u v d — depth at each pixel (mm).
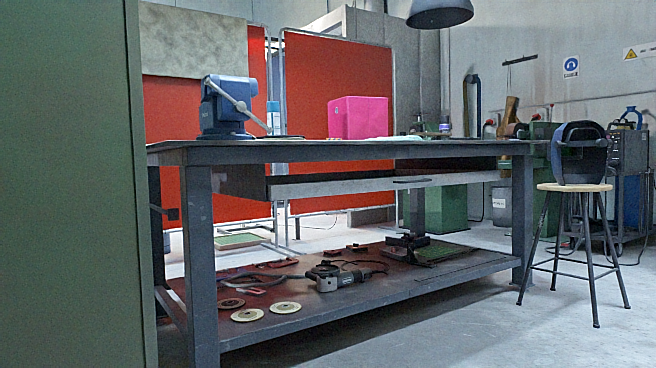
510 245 3425
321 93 3644
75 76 662
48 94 629
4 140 583
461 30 4944
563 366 1475
